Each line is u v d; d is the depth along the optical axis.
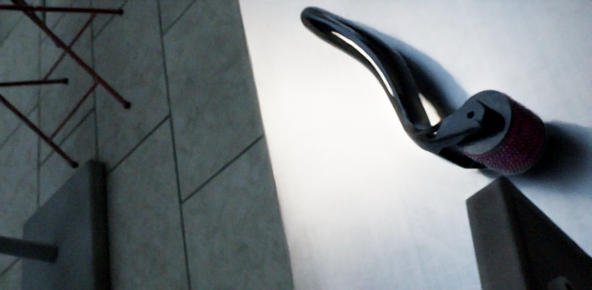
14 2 2.365
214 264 1.873
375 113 0.306
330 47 0.338
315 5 0.354
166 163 2.175
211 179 1.987
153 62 2.397
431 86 0.287
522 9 0.265
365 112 0.310
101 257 2.241
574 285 0.068
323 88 0.334
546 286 0.063
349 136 0.313
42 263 2.457
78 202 2.383
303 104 0.341
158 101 2.305
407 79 0.277
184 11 2.340
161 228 2.101
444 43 0.288
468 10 0.284
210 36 2.181
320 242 0.309
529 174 0.246
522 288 0.060
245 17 0.396
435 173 0.274
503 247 0.065
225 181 1.934
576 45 0.246
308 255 0.312
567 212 0.232
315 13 0.321
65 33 3.010
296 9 0.364
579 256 0.075
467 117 0.231
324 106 0.330
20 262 2.736
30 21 3.352
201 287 1.888
